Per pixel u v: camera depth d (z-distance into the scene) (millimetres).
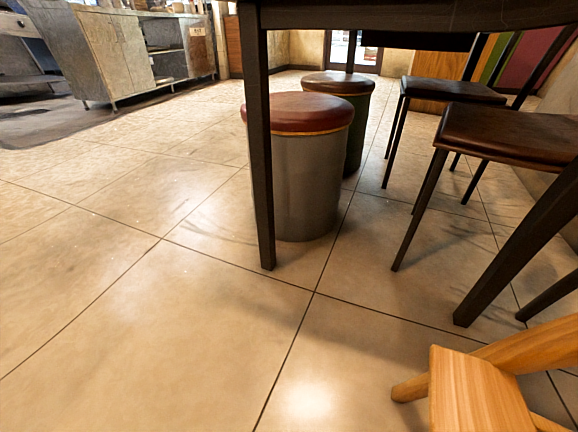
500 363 288
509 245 486
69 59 2190
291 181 765
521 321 654
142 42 2411
